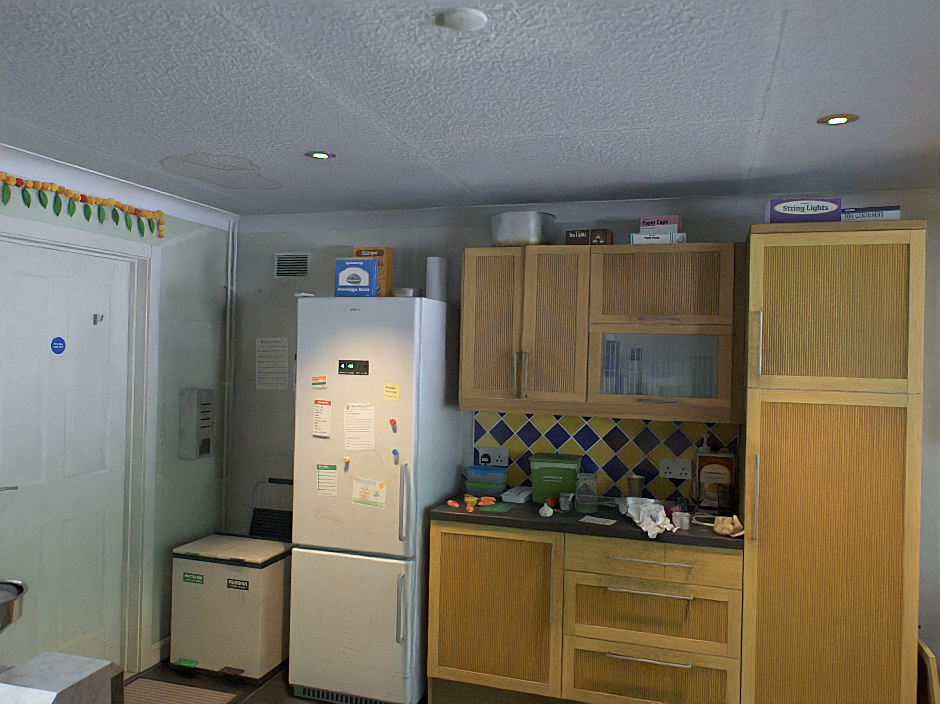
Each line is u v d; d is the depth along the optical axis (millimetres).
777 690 2795
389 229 3975
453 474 3675
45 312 3171
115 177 3280
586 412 3250
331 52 1838
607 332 3209
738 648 2834
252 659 3482
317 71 1967
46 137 2661
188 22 1685
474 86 2052
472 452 3803
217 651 3543
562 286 3269
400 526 3134
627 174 3015
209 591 3561
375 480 3223
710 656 2865
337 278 3513
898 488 2677
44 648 3186
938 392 3167
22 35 1776
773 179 3042
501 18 1629
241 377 4251
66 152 2866
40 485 3151
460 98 2152
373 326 3237
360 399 3252
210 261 4055
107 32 1749
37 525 3141
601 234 3316
